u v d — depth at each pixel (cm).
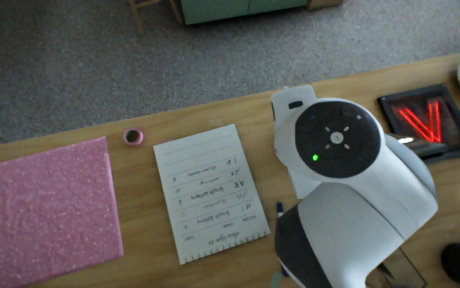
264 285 46.3
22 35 166.6
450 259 46.6
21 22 169.6
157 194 50.4
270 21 177.8
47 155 51.8
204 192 50.1
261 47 170.9
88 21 171.9
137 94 156.9
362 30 178.4
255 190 50.6
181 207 49.1
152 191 50.6
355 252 22.3
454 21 184.0
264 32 174.7
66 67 160.7
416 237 49.8
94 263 46.3
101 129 54.0
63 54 163.5
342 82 59.8
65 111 151.8
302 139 21.0
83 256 46.6
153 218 49.0
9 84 155.7
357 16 182.0
